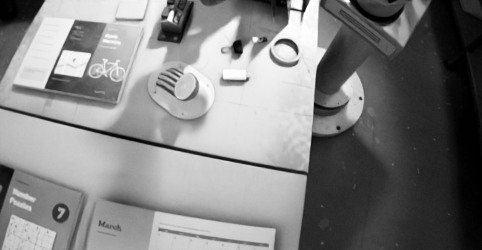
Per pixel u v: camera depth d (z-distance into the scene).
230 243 0.443
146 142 0.633
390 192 1.464
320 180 1.451
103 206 0.440
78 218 0.453
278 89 0.700
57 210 0.440
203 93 0.645
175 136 0.631
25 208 0.432
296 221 0.495
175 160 0.512
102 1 0.746
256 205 0.499
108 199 0.473
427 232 1.399
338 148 1.525
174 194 0.490
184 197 0.490
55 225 0.430
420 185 1.497
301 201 0.509
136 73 0.676
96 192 0.474
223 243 0.442
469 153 1.613
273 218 0.493
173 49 0.710
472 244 1.392
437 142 1.612
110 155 0.501
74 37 0.679
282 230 0.487
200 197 0.494
